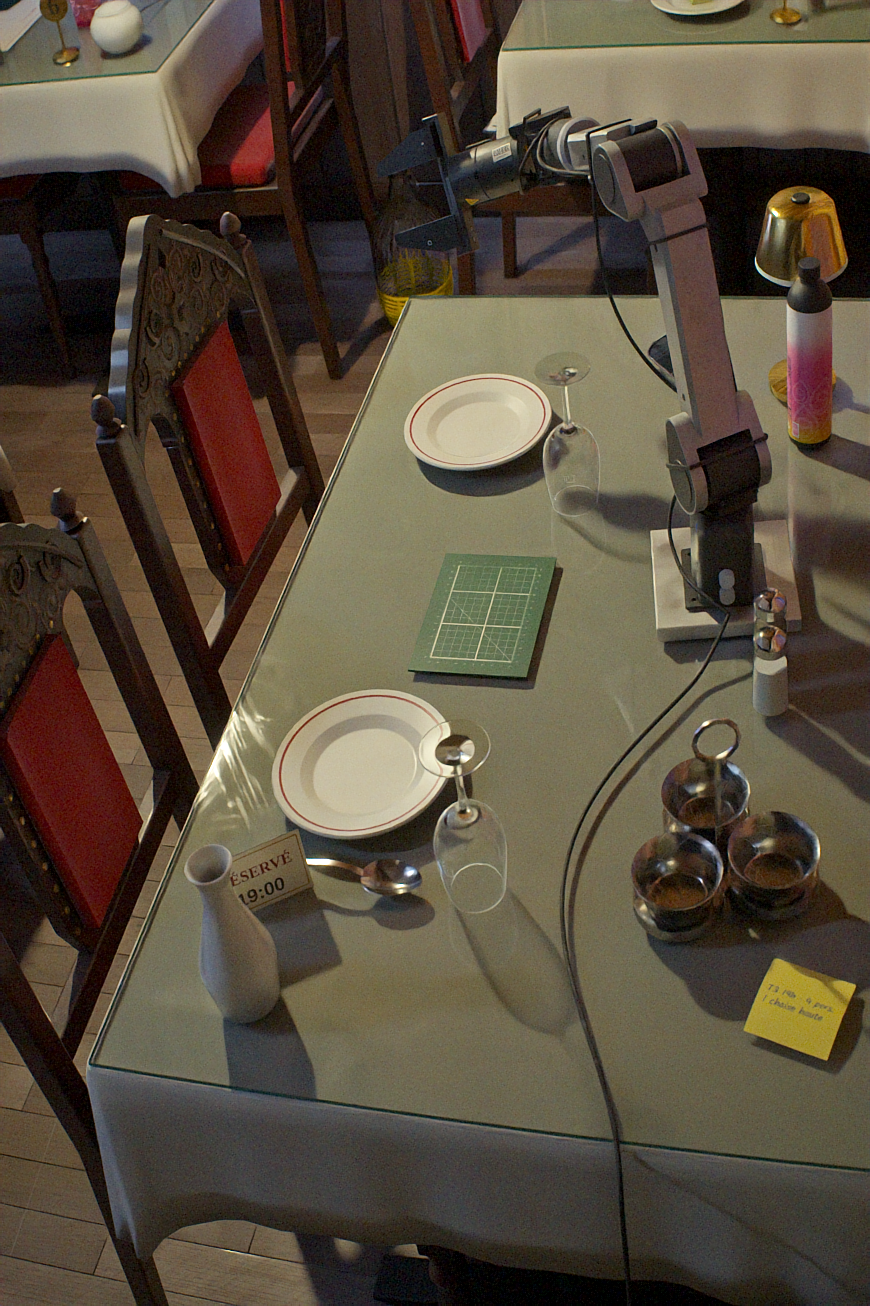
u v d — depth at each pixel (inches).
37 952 99.97
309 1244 82.79
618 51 109.74
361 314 148.54
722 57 107.91
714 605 65.22
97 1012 95.89
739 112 109.98
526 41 112.94
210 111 128.38
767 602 61.68
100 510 132.97
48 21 133.20
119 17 121.49
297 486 91.27
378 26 148.74
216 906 52.99
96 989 68.79
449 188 73.20
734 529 63.96
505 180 71.49
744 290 134.17
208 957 54.11
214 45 129.01
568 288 146.10
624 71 110.40
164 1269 82.94
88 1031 94.96
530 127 70.14
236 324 149.27
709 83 109.24
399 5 146.93
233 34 132.29
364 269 154.52
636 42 110.03
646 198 60.75
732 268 132.68
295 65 128.99
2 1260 84.61
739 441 63.60
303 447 91.60
